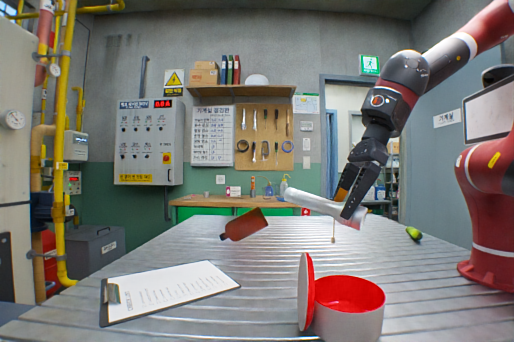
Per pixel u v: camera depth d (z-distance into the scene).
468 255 0.703
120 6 1.171
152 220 2.145
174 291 0.502
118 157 1.902
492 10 0.453
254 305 0.468
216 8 2.179
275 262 0.724
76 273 1.563
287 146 2.179
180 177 2.087
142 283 0.527
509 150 0.386
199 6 2.148
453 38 0.500
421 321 0.385
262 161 2.171
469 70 1.468
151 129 1.913
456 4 1.641
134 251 0.761
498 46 1.237
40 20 0.934
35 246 0.939
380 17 2.235
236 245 0.898
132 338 0.340
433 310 0.416
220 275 0.606
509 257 0.479
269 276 0.618
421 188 2.049
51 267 1.324
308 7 2.176
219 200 1.729
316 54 2.208
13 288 0.724
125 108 1.906
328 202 0.414
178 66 2.164
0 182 0.710
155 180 1.913
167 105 1.917
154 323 0.385
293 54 2.201
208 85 1.914
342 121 3.497
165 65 2.159
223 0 2.076
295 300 0.489
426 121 1.969
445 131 1.737
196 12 2.172
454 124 1.638
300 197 0.440
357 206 0.371
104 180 2.131
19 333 0.317
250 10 2.190
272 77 2.193
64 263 0.825
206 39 2.174
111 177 2.133
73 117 1.995
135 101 1.909
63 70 0.817
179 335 0.360
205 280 0.571
